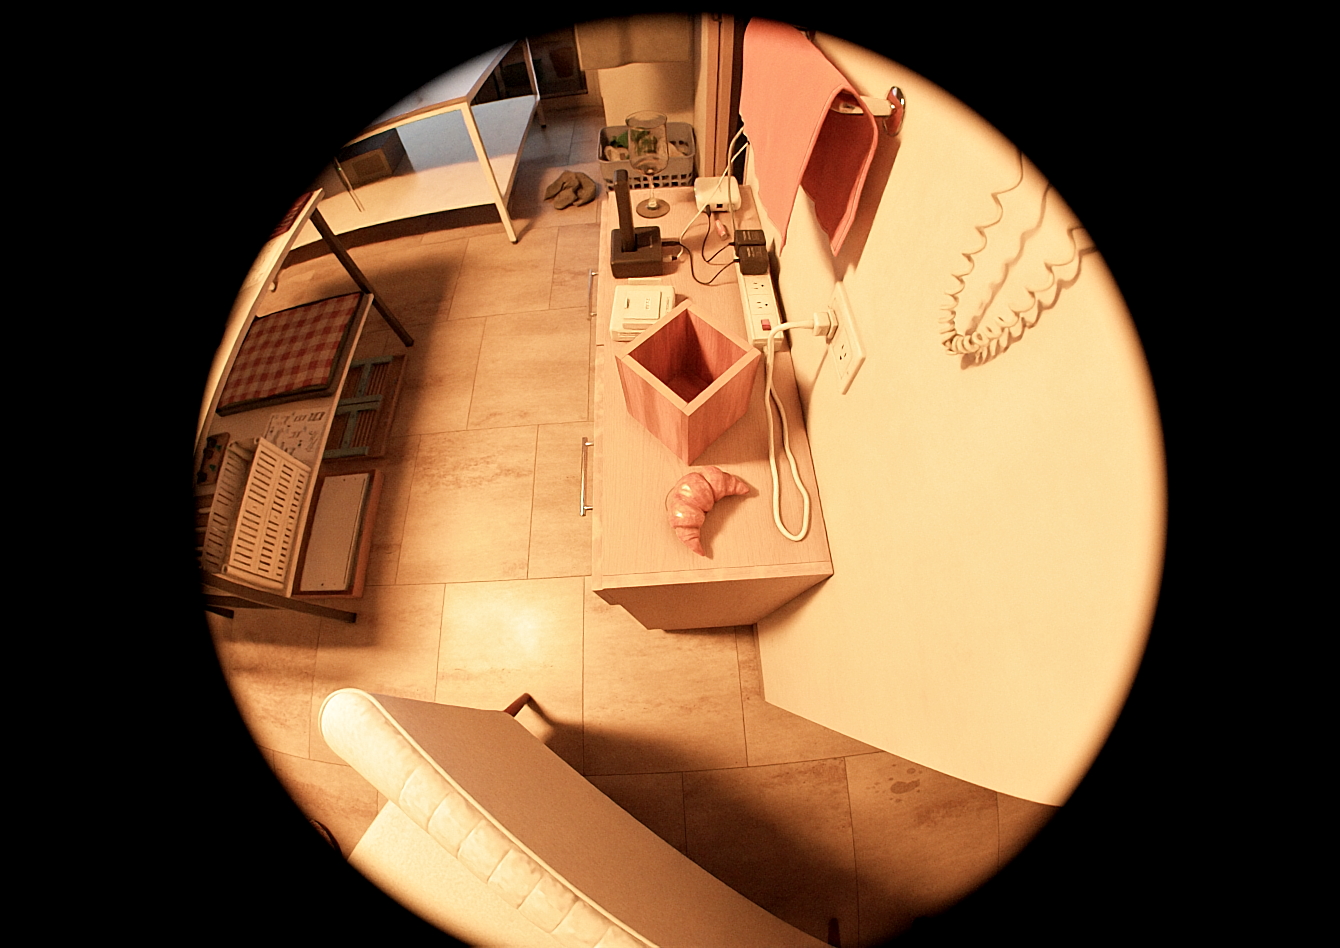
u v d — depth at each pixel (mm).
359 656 1312
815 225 557
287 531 1108
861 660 512
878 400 432
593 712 1251
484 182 1881
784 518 623
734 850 1106
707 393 537
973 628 298
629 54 1424
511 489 1524
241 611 1362
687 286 796
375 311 1886
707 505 590
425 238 2075
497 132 2079
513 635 1337
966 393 293
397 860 744
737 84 1411
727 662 1298
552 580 1401
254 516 990
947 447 322
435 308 1871
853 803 1141
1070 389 202
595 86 2443
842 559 562
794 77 342
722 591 677
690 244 842
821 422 609
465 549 1445
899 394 389
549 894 454
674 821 1138
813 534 613
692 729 1230
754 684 1273
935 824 1105
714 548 608
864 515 486
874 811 1130
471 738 703
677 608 840
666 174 1939
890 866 1069
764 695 1193
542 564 1421
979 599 291
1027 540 243
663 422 604
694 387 697
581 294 1869
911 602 390
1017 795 239
